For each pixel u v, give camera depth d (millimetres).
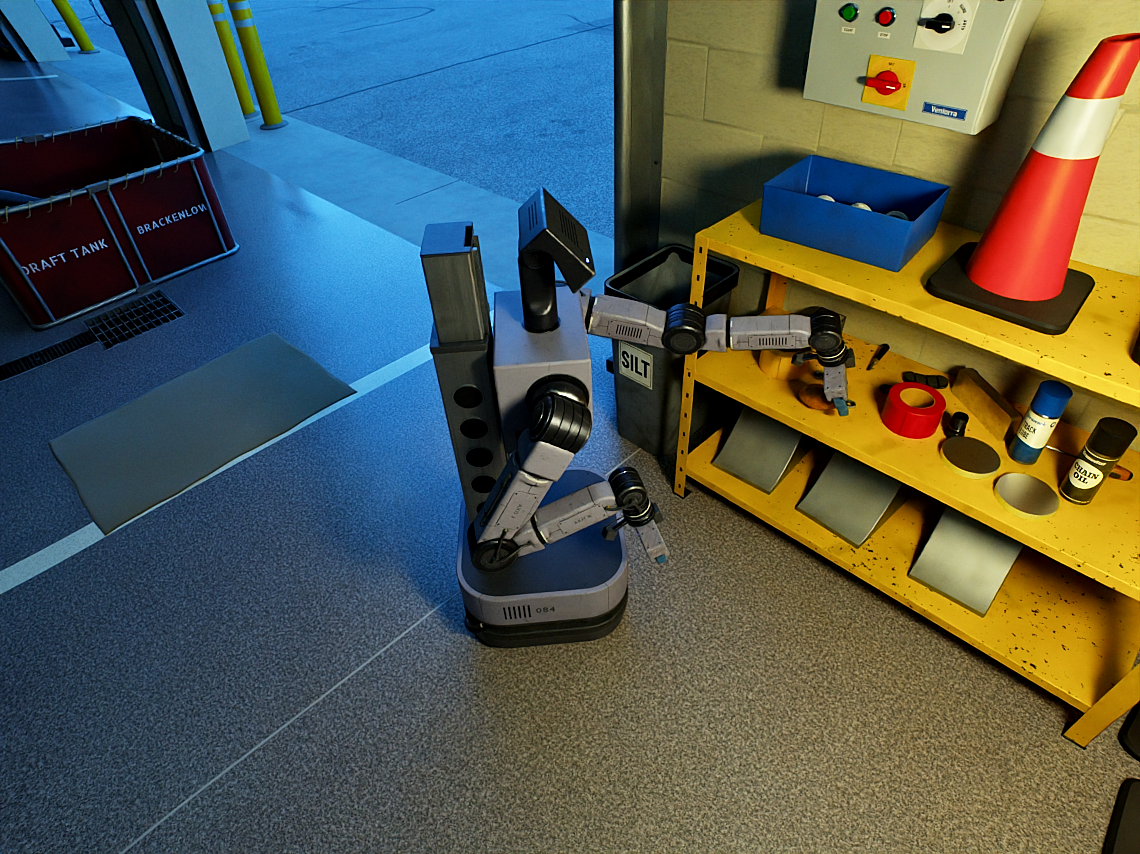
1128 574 1298
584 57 6812
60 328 3239
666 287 2307
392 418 2583
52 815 1551
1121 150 1316
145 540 2170
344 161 4802
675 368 2093
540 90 5949
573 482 1920
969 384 1670
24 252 3046
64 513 2279
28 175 3831
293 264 3610
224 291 3422
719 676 1731
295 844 1469
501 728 1656
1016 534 1404
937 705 1640
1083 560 1327
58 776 1611
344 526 2178
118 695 1757
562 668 1768
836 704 1659
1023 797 1474
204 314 3256
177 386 2811
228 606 1963
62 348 3157
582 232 1314
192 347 3037
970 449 1557
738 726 1631
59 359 3026
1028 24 1286
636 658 1780
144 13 4553
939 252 1498
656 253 2192
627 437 2411
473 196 4199
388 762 1604
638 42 1901
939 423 1656
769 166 1886
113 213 3231
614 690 1716
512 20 8555
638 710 1674
